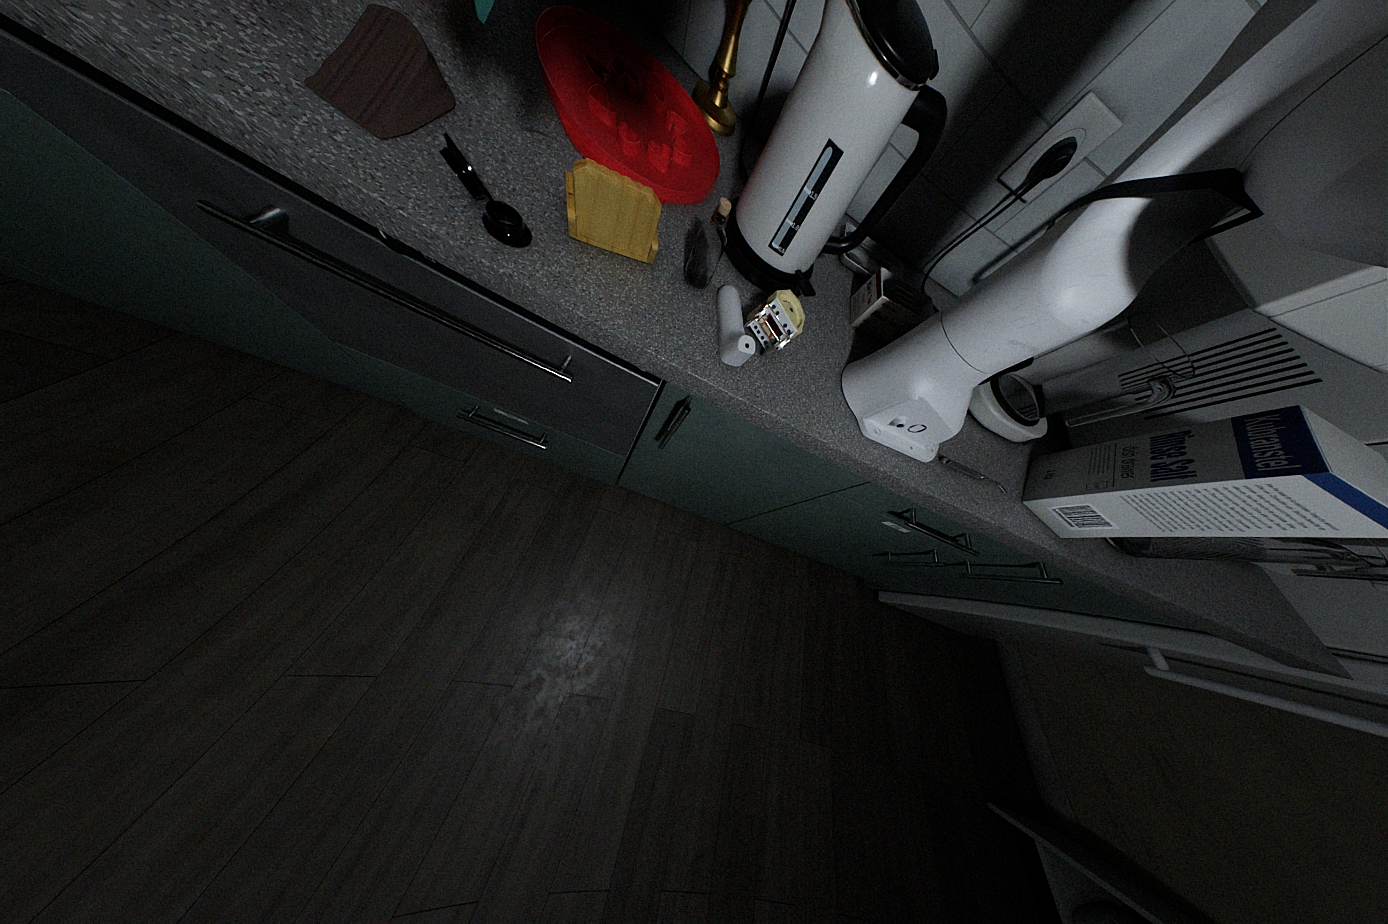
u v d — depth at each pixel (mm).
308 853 753
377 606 866
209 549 819
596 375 508
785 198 417
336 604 845
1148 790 1372
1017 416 624
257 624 804
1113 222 308
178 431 867
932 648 1585
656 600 1130
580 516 1119
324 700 800
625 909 889
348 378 813
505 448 1095
